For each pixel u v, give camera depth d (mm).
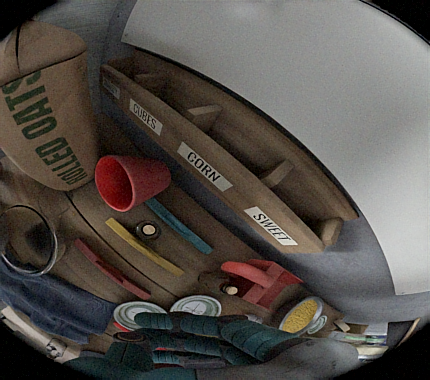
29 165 113
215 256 300
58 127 107
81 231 228
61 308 112
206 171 163
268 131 148
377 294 162
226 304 249
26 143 88
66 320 93
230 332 68
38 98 64
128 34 120
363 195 110
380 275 145
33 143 95
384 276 139
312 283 312
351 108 78
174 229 294
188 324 91
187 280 256
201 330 83
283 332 51
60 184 185
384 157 81
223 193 171
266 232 170
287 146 146
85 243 210
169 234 291
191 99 176
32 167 118
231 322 84
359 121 80
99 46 183
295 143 141
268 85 105
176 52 121
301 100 98
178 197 334
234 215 316
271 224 153
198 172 174
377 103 61
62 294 140
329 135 103
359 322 312
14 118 58
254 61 93
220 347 65
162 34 104
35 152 105
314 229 165
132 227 271
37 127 85
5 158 190
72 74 75
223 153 140
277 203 136
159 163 271
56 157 134
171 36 103
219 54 102
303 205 179
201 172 169
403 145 64
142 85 158
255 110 144
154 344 65
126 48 167
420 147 53
